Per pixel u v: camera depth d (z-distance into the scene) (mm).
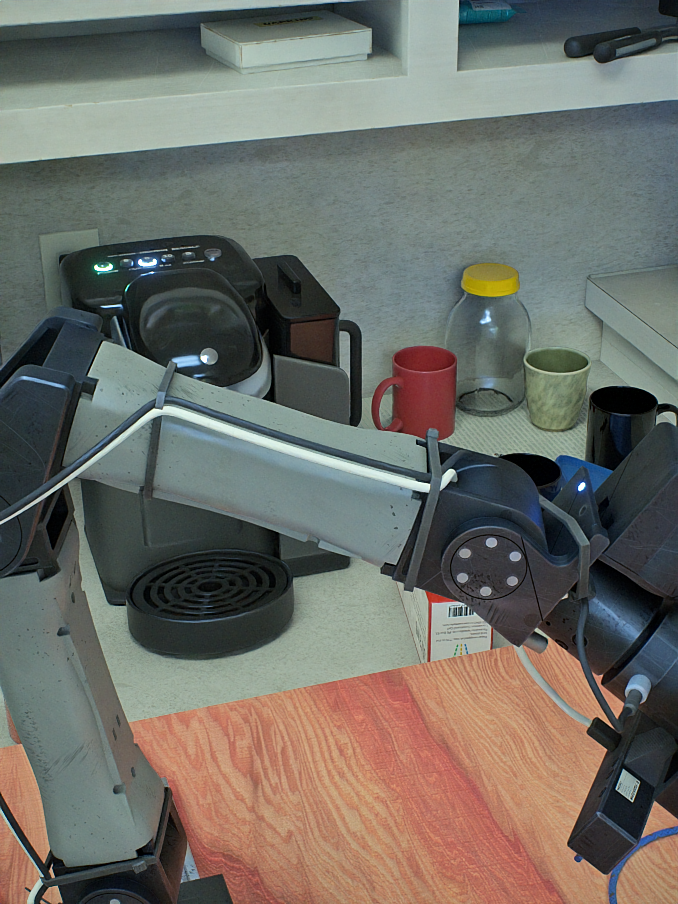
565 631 753
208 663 1445
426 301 1948
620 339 2001
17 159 1395
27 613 751
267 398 1503
